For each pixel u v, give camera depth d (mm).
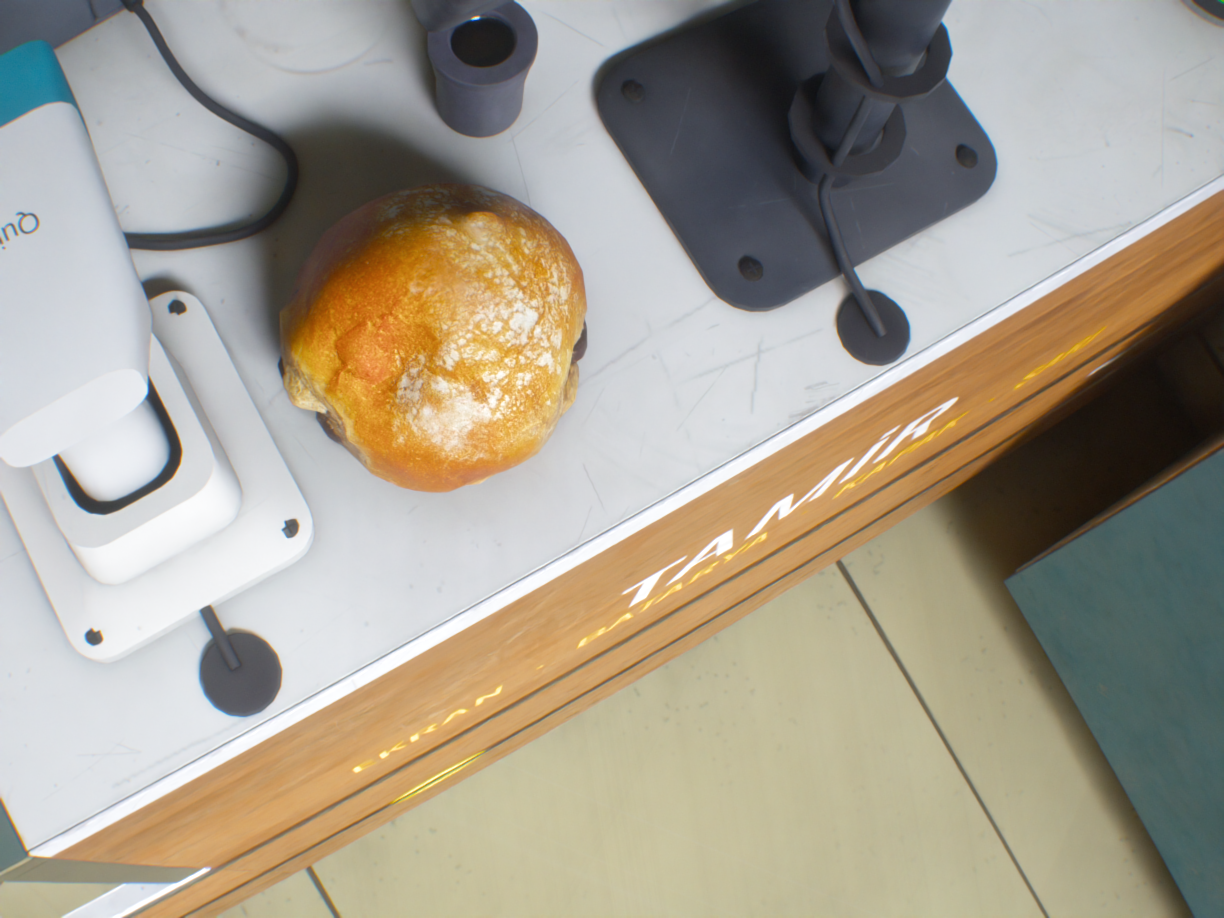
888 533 1507
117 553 446
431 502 500
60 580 471
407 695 591
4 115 342
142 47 538
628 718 1434
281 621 485
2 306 330
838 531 1073
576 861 1392
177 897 885
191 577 475
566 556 500
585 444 510
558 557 500
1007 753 1455
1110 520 1169
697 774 1425
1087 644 1308
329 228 524
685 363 521
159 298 502
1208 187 564
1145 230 569
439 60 496
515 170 536
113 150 525
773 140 542
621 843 1401
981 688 1471
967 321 536
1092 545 1216
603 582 604
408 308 454
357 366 460
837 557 1362
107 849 535
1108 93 570
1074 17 579
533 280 467
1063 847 1433
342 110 537
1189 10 588
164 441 444
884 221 537
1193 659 1139
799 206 535
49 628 477
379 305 455
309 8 548
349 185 529
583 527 503
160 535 454
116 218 360
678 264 531
